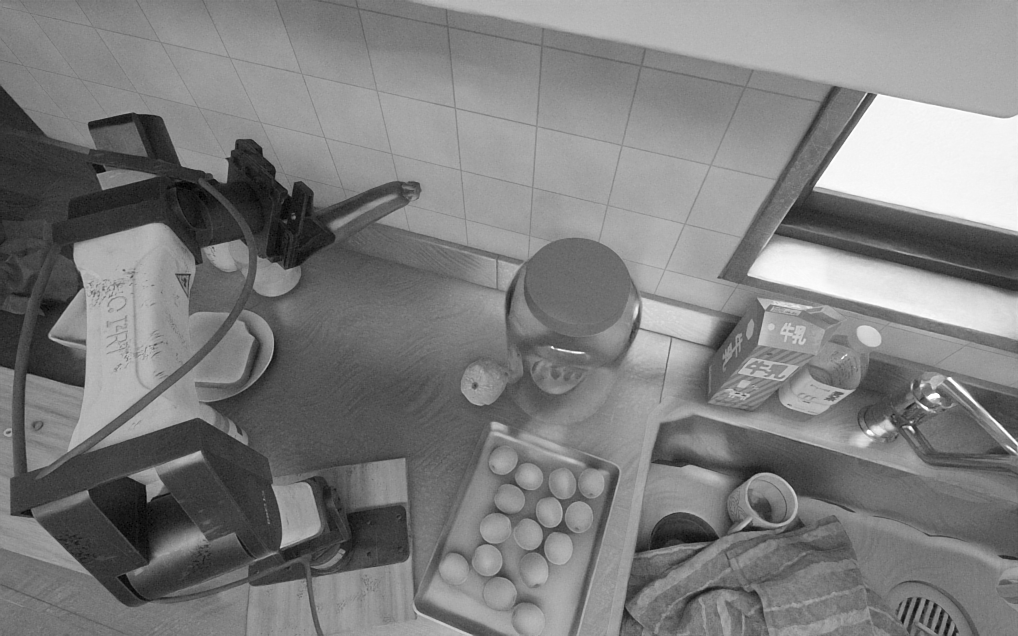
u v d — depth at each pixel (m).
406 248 0.913
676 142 0.595
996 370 0.749
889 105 0.611
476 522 0.744
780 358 0.688
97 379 0.342
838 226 0.749
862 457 0.801
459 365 0.865
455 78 0.612
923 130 0.623
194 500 0.325
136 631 0.678
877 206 0.715
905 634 0.828
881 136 0.644
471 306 0.920
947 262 0.722
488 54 0.574
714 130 0.569
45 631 1.408
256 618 0.674
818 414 0.833
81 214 0.411
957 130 0.612
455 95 0.632
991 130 0.601
